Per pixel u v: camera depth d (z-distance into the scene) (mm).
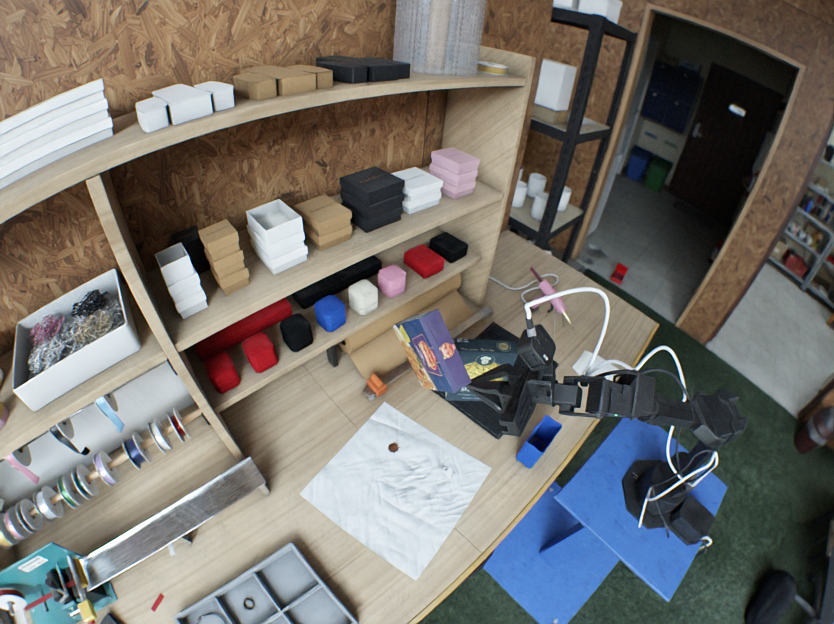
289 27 516
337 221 641
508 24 856
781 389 2105
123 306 439
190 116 341
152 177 503
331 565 598
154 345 463
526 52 977
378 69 482
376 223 708
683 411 511
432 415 873
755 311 2818
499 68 668
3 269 350
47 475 532
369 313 849
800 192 1456
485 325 1107
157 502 617
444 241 1024
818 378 2203
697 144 4127
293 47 547
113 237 327
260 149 629
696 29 3207
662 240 3542
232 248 518
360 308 829
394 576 596
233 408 823
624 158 4722
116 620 401
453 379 579
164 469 676
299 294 829
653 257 3248
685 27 3301
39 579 342
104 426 629
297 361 736
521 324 1123
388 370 957
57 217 400
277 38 516
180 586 502
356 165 819
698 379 2153
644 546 717
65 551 385
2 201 211
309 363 950
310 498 694
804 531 1259
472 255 1050
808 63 1064
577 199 2757
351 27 595
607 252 3195
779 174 1526
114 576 425
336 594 557
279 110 403
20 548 411
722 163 3960
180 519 547
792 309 2947
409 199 750
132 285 374
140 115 314
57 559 372
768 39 1182
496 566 1315
